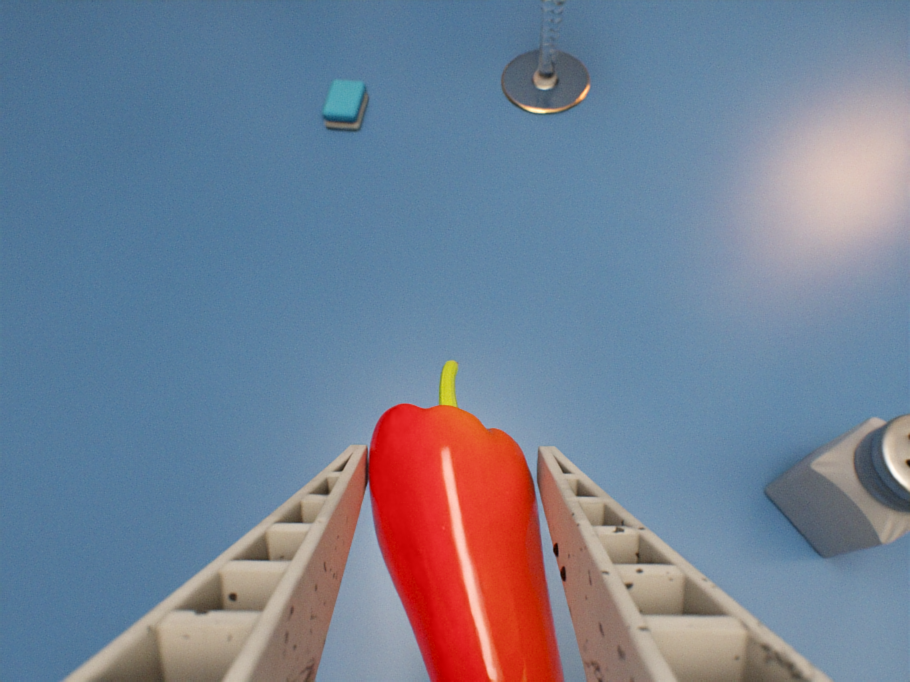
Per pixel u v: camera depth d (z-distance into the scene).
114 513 0.361
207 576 0.080
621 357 0.386
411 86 0.501
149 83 0.520
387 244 0.434
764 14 0.514
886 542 0.277
